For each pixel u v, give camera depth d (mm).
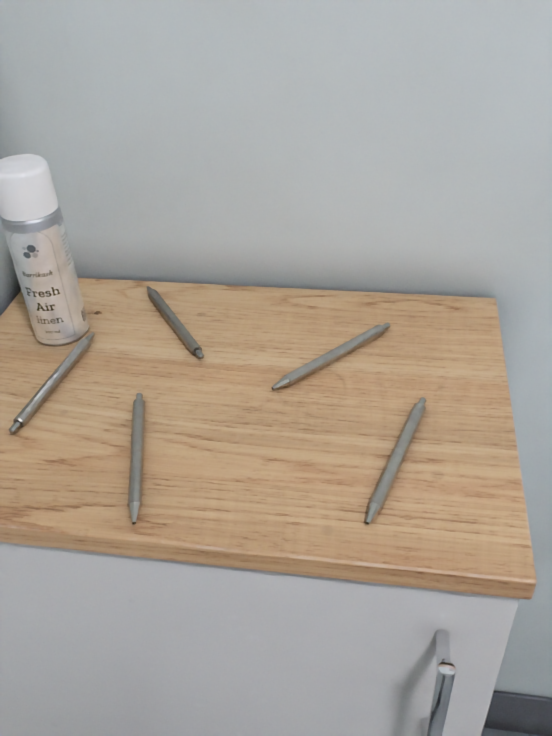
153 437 584
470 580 472
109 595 561
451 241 701
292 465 553
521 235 686
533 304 729
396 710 598
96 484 546
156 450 572
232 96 649
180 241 749
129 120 678
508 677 1143
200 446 573
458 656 536
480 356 648
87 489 543
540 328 745
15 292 782
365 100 632
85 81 662
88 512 525
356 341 659
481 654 530
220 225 731
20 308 743
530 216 673
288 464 554
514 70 598
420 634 527
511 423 579
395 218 696
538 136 627
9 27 643
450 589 481
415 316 701
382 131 646
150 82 653
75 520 520
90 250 774
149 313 726
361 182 679
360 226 707
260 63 627
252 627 556
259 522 511
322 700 607
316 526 506
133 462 550
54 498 537
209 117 664
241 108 654
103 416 607
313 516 513
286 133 661
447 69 606
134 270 781
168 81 649
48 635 614
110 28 629
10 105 688
